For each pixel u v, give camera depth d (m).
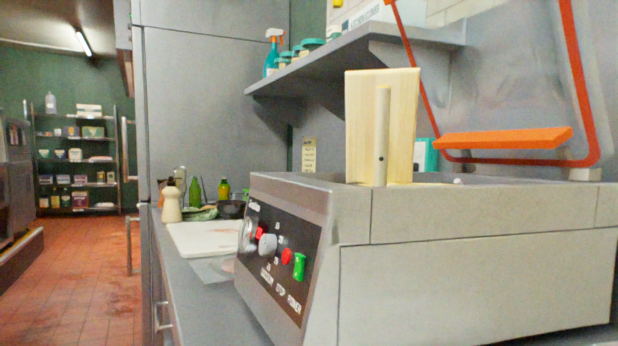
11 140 3.627
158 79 1.880
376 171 0.594
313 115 1.830
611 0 0.704
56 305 2.985
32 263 4.029
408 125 0.688
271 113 2.097
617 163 0.688
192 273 0.901
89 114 6.412
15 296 3.160
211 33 1.940
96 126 6.774
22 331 2.577
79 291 3.273
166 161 1.937
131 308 2.942
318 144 1.788
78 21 4.713
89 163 6.805
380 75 0.660
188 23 1.897
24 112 6.036
